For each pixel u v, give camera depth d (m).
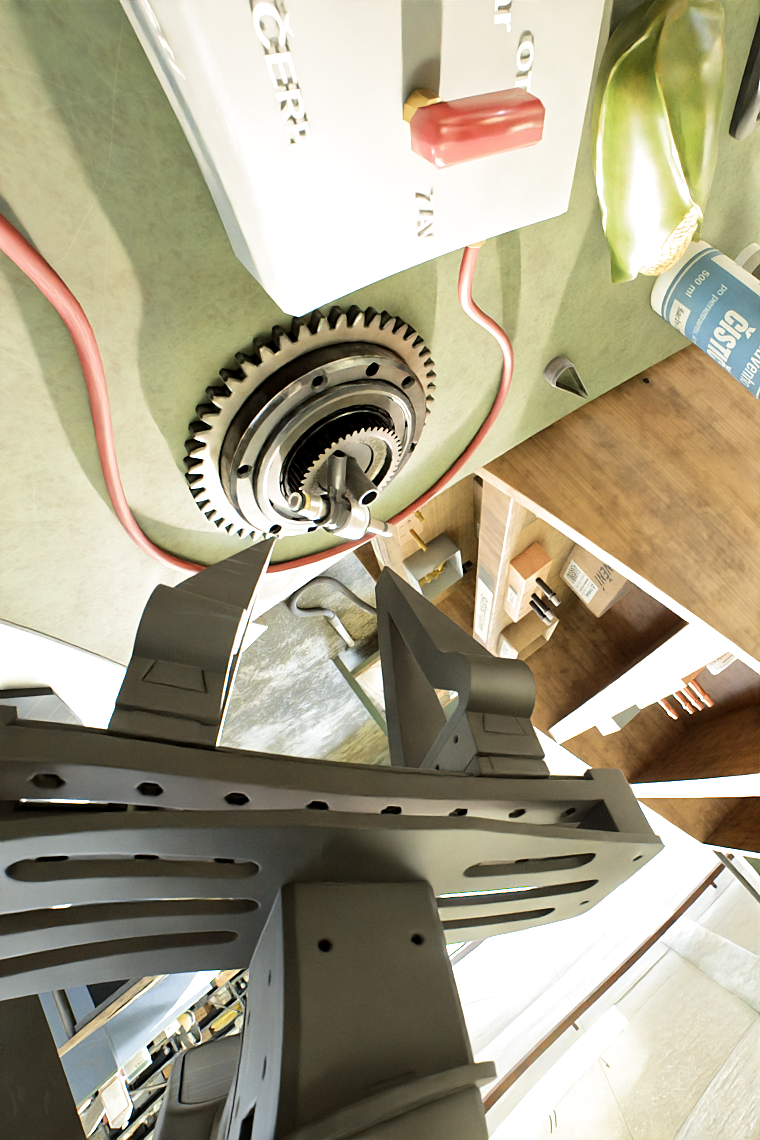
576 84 0.130
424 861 0.081
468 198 0.142
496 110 0.104
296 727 3.142
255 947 0.086
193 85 0.089
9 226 0.106
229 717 2.310
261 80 0.086
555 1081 2.780
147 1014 2.036
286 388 0.196
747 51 0.227
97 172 0.113
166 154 0.119
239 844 0.064
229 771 0.078
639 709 0.971
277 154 0.097
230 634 0.093
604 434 0.503
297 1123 0.050
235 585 0.118
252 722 2.564
